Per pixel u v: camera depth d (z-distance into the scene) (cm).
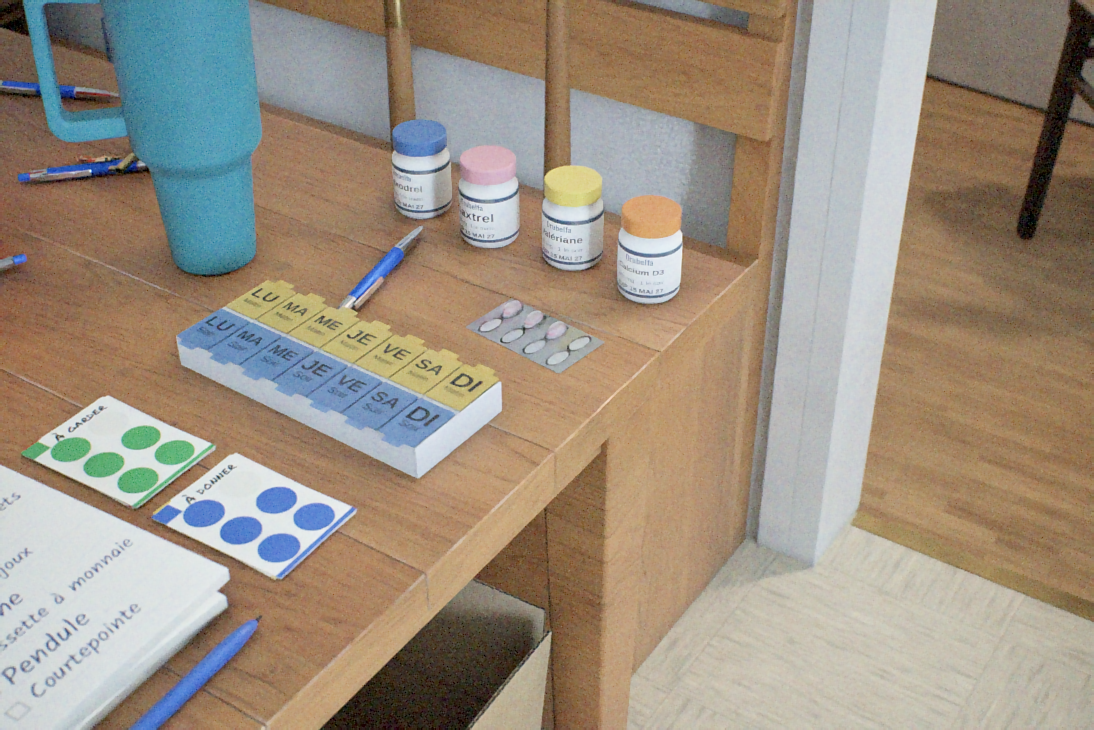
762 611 185.9
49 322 105.0
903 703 173.4
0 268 109.7
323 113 204.5
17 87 135.7
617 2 162.9
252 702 75.8
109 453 92.1
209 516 87.2
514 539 153.2
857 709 172.7
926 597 187.9
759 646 181.0
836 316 170.6
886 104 157.1
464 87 187.4
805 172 163.4
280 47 202.9
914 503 203.0
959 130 297.7
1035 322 240.0
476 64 184.4
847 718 171.5
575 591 123.7
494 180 109.9
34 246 113.7
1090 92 236.2
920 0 155.6
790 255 170.1
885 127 159.3
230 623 80.4
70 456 91.9
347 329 101.6
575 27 166.6
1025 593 188.2
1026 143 292.9
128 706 75.6
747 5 152.2
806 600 187.5
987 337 236.5
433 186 115.5
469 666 133.7
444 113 191.6
